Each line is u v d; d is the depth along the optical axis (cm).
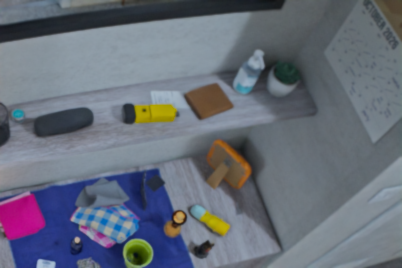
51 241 170.7
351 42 113.4
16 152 128.3
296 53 136.8
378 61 106.0
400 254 246.7
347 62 116.8
